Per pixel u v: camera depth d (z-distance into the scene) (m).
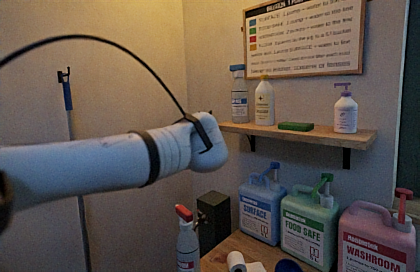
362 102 0.812
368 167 0.825
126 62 1.147
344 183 0.886
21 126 0.861
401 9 0.712
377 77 0.773
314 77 0.912
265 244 0.956
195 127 0.347
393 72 0.743
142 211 1.267
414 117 0.836
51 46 0.913
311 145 0.955
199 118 0.362
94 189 0.246
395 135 0.761
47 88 0.912
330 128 0.845
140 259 1.276
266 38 1.026
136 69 1.189
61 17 0.932
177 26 1.366
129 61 1.158
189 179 1.515
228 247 0.948
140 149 0.262
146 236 1.296
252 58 1.089
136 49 1.182
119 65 1.121
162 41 1.295
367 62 0.787
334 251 0.821
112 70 1.097
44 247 0.941
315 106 0.924
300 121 0.975
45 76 0.905
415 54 0.813
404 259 0.640
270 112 0.946
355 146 0.667
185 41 1.401
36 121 0.893
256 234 0.981
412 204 0.813
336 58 0.845
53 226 0.958
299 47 0.932
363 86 0.803
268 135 0.861
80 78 0.997
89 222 1.063
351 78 0.825
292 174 1.031
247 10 1.067
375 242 0.679
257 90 0.966
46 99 0.912
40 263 0.935
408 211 0.771
